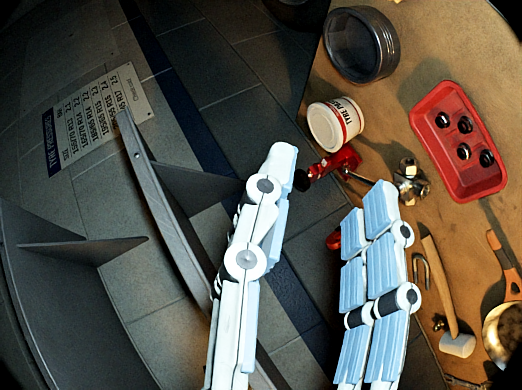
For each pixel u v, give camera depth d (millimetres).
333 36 351
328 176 724
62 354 283
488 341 319
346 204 703
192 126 755
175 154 724
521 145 202
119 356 449
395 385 80
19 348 490
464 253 372
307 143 754
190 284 289
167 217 312
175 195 504
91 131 732
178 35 892
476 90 238
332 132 490
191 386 529
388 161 486
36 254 362
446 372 511
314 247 660
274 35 907
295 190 706
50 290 353
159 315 586
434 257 434
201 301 283
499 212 273
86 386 283
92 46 878
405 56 322
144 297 597
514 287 262
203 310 280
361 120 494
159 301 597
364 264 141
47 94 792
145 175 328
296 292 622
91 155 713
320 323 601
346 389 101
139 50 862
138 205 672
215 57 852
